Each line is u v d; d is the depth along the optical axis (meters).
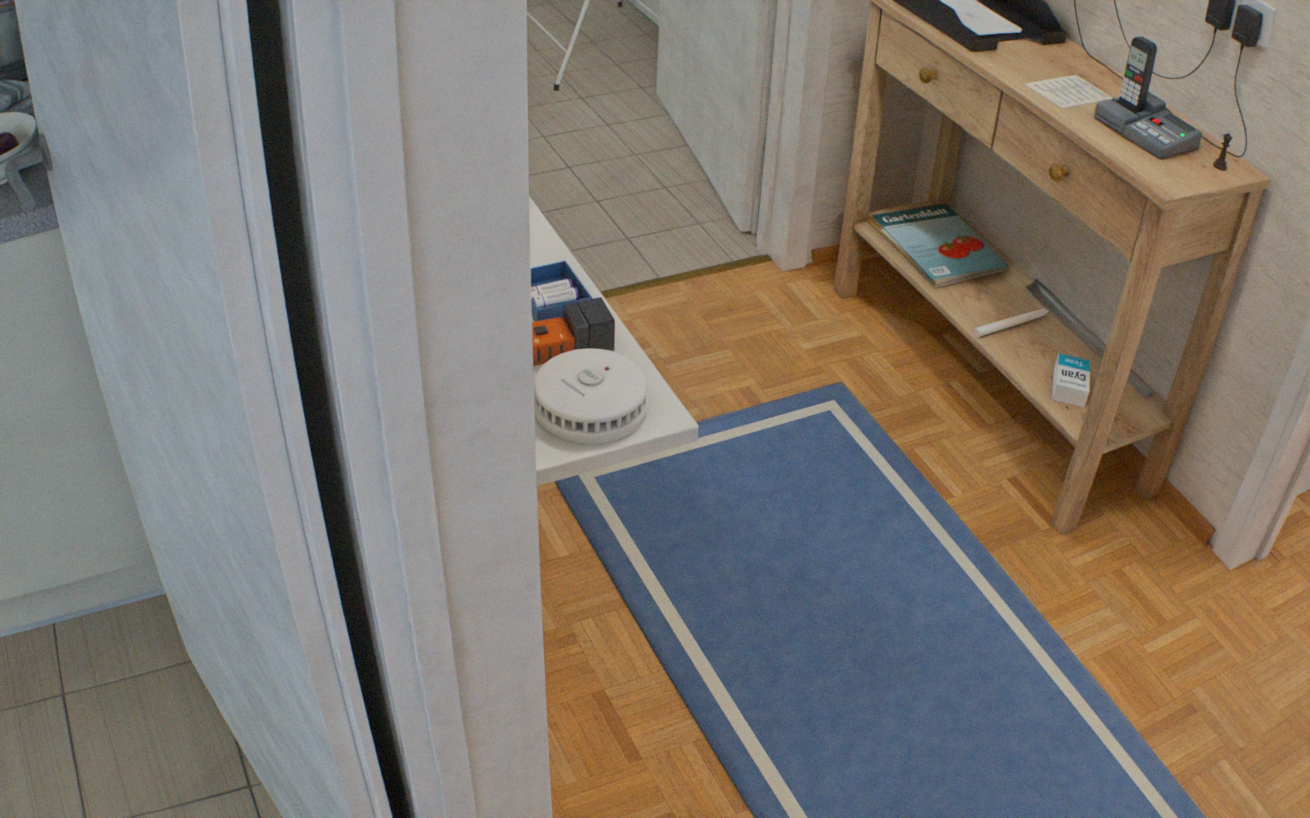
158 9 0.710
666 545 2.395
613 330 1.279
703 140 3.459
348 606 1.422
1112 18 2.315
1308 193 1.966
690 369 2.820
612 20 4.365
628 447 1.188
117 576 2.168
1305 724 2.061
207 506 1.199
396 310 0.819
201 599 1.568
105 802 1.870
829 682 2.151
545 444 1.184
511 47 0.750
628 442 1.190
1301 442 2.180
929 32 2.403
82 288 1.521
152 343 1.138
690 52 3.450
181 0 0.667
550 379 1.204
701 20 3.302
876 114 2.737
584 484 2.516
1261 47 1.969
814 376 2.817
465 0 0.716
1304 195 1.977
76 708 2.015
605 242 3.210
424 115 0.753
